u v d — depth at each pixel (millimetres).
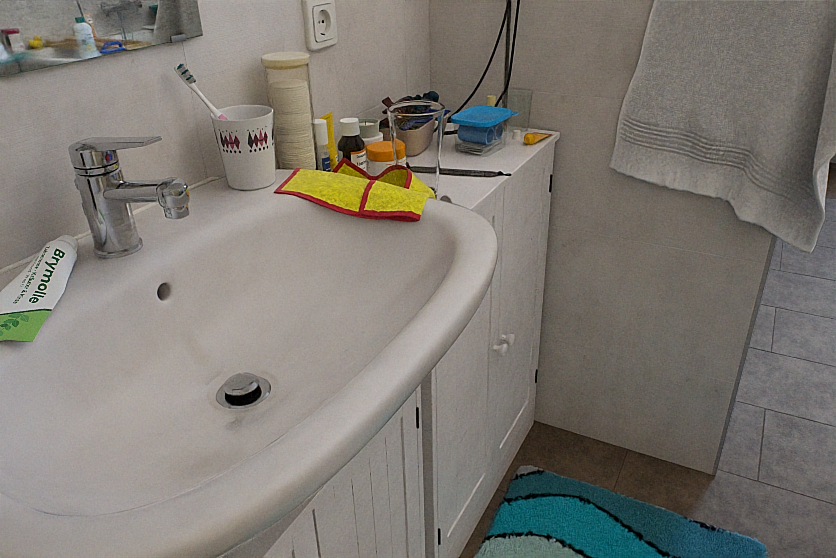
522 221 1344
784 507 1520
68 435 619
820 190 1182
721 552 1395
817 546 1425
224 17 920
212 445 659
